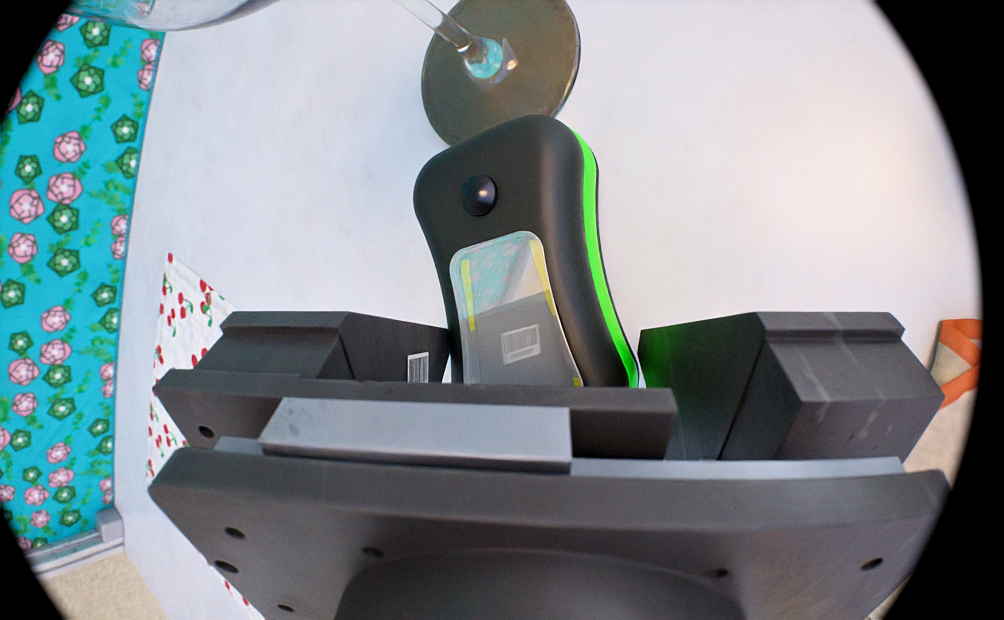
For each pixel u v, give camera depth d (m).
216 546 0.060
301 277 0.272
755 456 0.070
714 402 0.089
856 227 0.132
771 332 0.067
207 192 0.323
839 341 0.066
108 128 0.351
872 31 0.121
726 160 0.151
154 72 0.361
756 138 0.146
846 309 0.136
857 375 0.059
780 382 0.063
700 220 0.158
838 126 0.132
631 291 0.173
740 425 0.077
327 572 0.058
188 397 0.066
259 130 0.285
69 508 0.455
